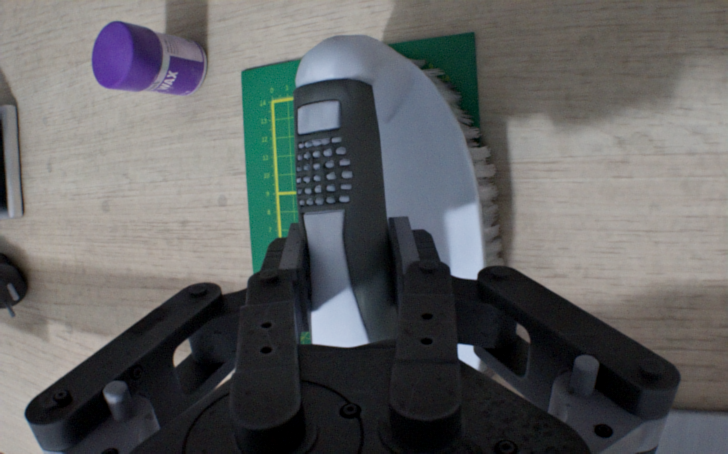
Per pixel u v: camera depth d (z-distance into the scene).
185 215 0.311
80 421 0.090
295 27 0.263
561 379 0.104
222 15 0.283
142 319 0.119
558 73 0.210
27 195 0.396
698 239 0.192
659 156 0.195
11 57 0.392
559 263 0.218
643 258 0.203
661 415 0.089
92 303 0.367
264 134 0.276
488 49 0.221
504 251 0.229
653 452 0.095
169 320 0.119
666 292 0.200
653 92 0.193
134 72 0.246
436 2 0.229
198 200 0.305
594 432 0.089
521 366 0.127
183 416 0.090
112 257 0.349
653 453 0.095
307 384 0.098
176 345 0.116
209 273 0.308
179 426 0.087
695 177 0.190
